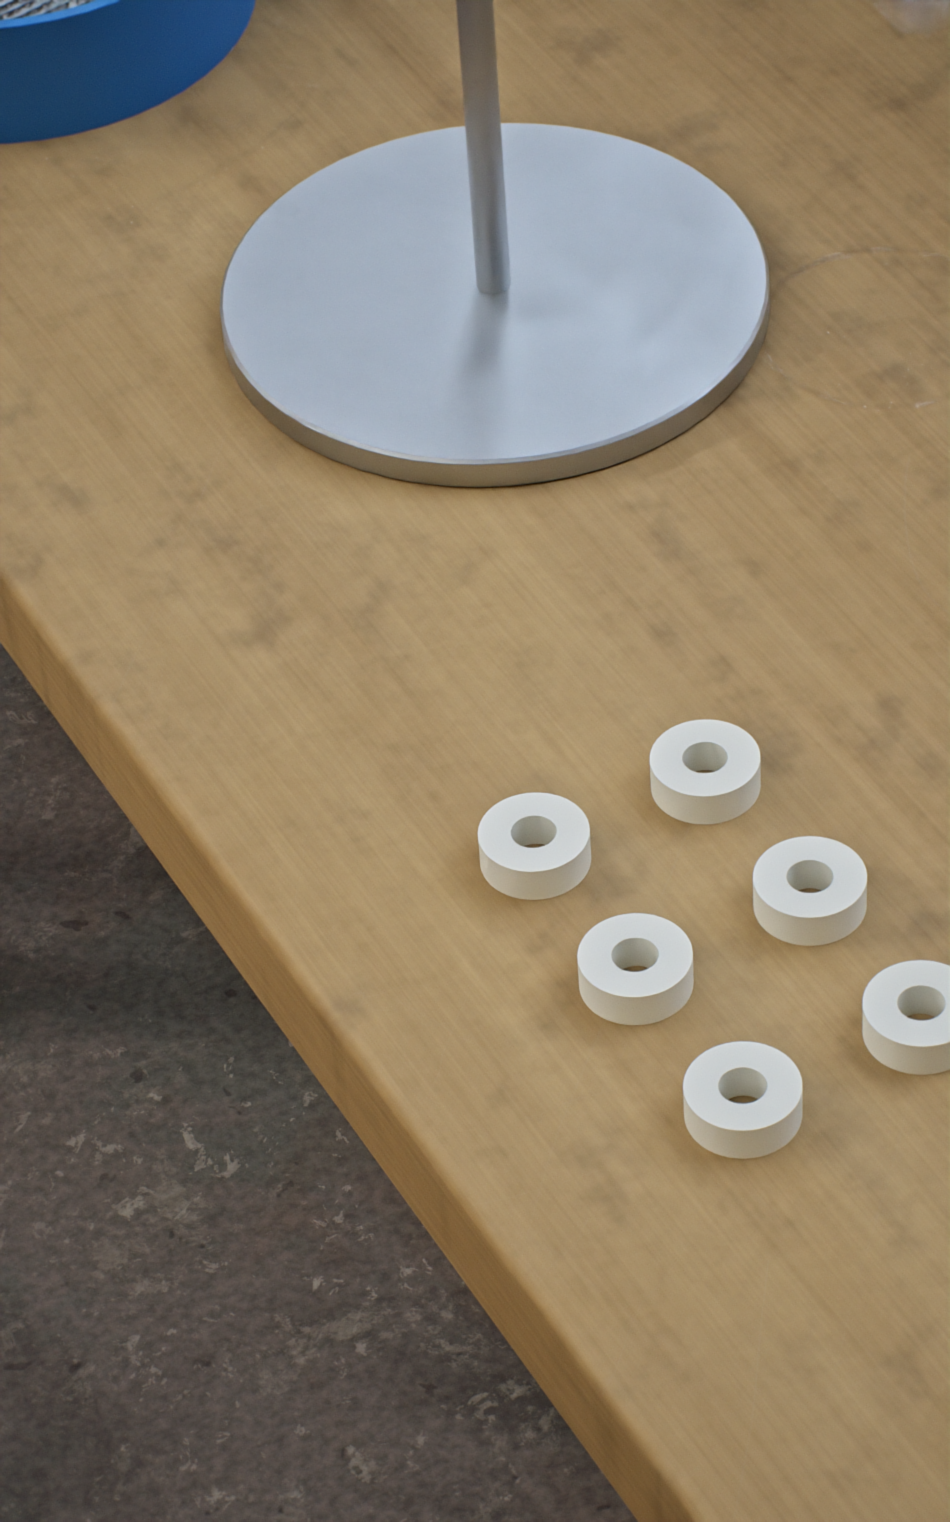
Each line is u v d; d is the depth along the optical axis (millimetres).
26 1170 2094
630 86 1331
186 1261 2048
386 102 1333
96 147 1325
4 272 1283
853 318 1244
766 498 1190
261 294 1252
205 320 1261
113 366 1248
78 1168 2093
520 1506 1936
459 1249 1035
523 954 1073
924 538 1175
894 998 1042
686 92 1327
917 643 1145
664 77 1334
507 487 1200
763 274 1245
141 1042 2150
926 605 1156
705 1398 972
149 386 1241
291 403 1216
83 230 1295
